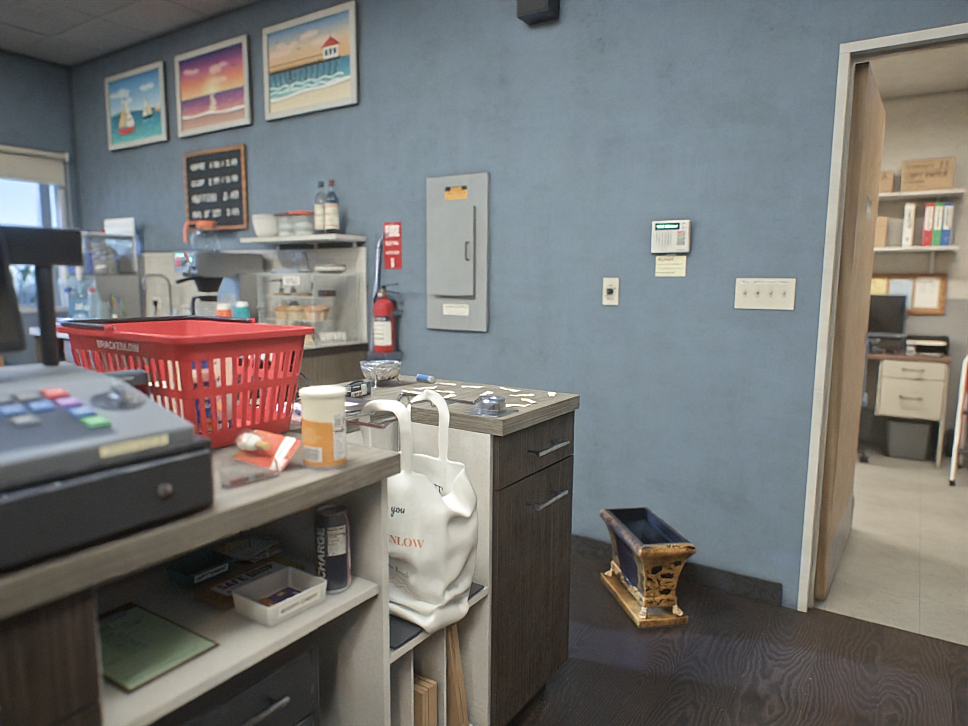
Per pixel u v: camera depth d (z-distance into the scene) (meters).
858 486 4.059
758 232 2.453
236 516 0.937
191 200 4.326
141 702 0.915
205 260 3.629
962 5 2.057
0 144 4.692
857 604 2.565
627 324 2.774
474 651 1.652
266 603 1.186
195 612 1.163
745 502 2.583
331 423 1.115
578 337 2.905
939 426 4.516
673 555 2.342
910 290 4.901
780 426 2.482
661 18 2.565
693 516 2.704
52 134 4.963
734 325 2.535
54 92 4.952
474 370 3.234
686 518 2.721
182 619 1.139
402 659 1.431
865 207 2.614
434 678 1.548
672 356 2.682
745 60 2.415
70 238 1.037
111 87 4.702
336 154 3.591
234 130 4.039
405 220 3.374
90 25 4.210
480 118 3.064
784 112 2.363
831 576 2.684
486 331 3.153
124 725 0.870
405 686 1.435
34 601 0.725
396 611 1.424
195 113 4.203
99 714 0.810
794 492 2.480
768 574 2.564
